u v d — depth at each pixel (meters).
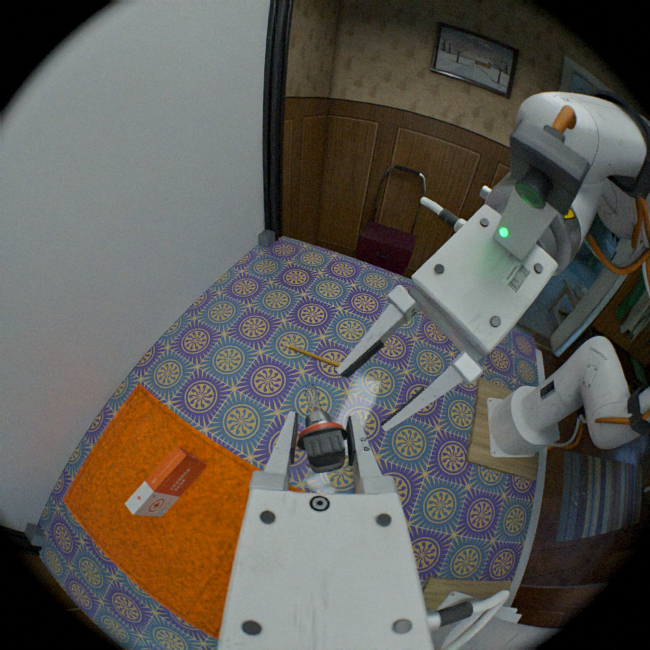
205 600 0.194
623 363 1.143
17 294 0.162
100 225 0.272
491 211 0.130
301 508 0.082
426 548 0.284
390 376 0.495
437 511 0.327
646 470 0.746
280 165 0.592
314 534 0.071
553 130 0.062
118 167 0.252
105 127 0.191
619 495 0.738
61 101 0.096
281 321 0.560
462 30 0.532
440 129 1.075
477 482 0.357
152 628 0.116
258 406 0.433
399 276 0.699
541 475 0.351
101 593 0.125
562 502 0.899
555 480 1.019
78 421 0.311
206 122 0.357
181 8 0.120
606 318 1.225
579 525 0.730
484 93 0.796
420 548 0.285
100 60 0.100
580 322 1.418
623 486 0.776
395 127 1.170
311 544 0.067
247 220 0.640
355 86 1.048
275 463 0.116
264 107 0.458
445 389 0.130
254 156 0.537
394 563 0.059
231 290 0.609
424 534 0.302
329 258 0.721
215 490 0.325
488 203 0.150
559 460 1.109
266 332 0.537
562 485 0.983
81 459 0.294
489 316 0.119
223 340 0.514
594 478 0.939
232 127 0.422
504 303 0.117
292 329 0.549
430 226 1.550
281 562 0.059
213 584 0.219
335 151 1.414
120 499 0.272
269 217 0.706
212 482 0.333
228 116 0.393
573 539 0.676
